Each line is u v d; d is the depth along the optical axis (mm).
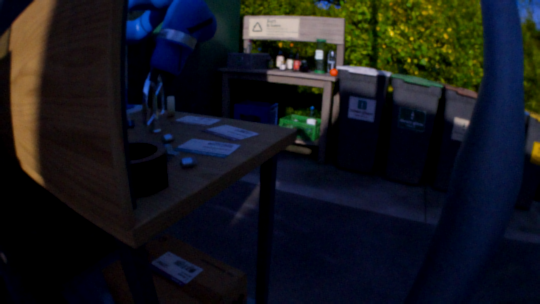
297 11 4047
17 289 1010
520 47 269
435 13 2727
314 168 2918
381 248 1725
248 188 2466
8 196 648
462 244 385
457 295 401
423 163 2470
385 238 1825
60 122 311
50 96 312
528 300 934
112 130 263
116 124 266
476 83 2656
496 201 335
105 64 238
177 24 493
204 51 3034
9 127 477
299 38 3129
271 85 4173
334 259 1641
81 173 313
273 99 4340
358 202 2294
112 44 235
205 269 734
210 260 771
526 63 2334
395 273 1491
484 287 1226
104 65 239
